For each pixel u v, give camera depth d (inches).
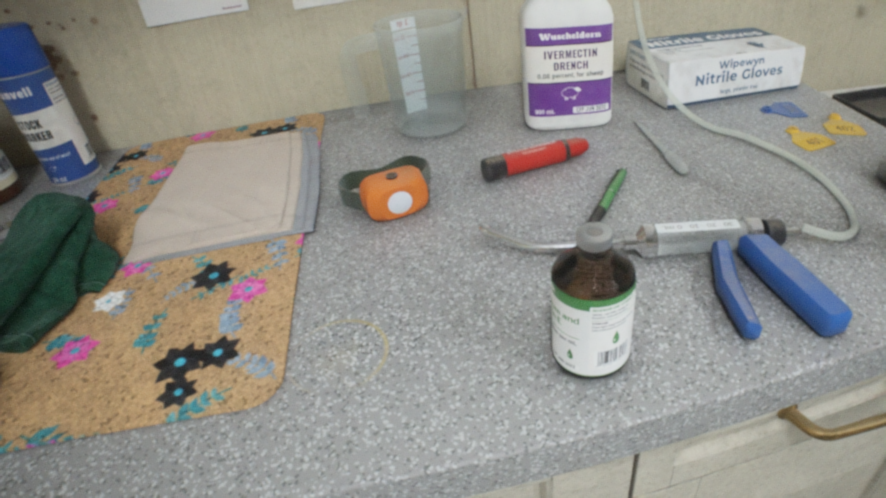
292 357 15.08
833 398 19.00
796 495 22.87
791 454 20.02
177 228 20.31
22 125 23.33
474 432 12.84
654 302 16.31
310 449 12.52
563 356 13.78
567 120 26.49
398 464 12.15
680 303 16.20
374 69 30.56
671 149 24.60
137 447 12.52
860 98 33.62
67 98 24.68
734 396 13.37
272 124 29.57
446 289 17.31
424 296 17.08
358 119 29.52
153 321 16.33
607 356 13.35
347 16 28.58
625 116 27.92
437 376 14.35
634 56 30.22
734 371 13.89
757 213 19.97
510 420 13.09
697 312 15.83
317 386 14.17
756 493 21.82
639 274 17.44
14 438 12.65
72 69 26.12
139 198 23.35
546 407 13.36
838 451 21.28
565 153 23.55
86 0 24.64
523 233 19.67
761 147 24.45
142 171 25.75
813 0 34.62
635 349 14.79
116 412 13.30
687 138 25.49
